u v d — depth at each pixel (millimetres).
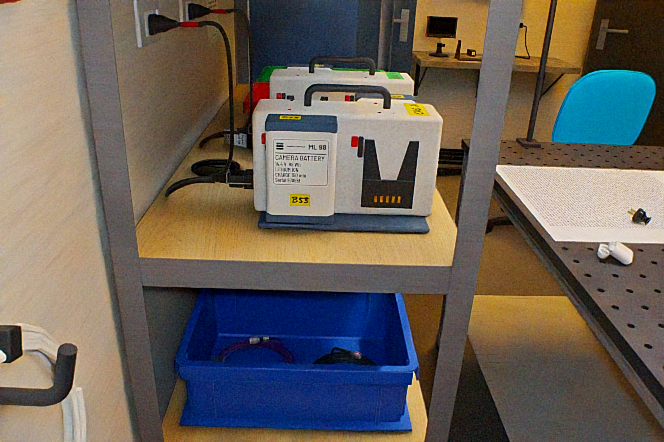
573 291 990
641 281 955
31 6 526
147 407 848
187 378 926
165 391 1071
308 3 2034
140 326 783
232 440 962
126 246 728
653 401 748
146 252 752
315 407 975
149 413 854
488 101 649
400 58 3265
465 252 735
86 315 686
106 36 614
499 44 621
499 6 603
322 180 772
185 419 980
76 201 648
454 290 760
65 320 626
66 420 510
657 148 1730
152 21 852
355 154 817
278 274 750
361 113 799
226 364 922
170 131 1058
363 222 837
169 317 1090
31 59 531
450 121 3818
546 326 1805
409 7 3142
